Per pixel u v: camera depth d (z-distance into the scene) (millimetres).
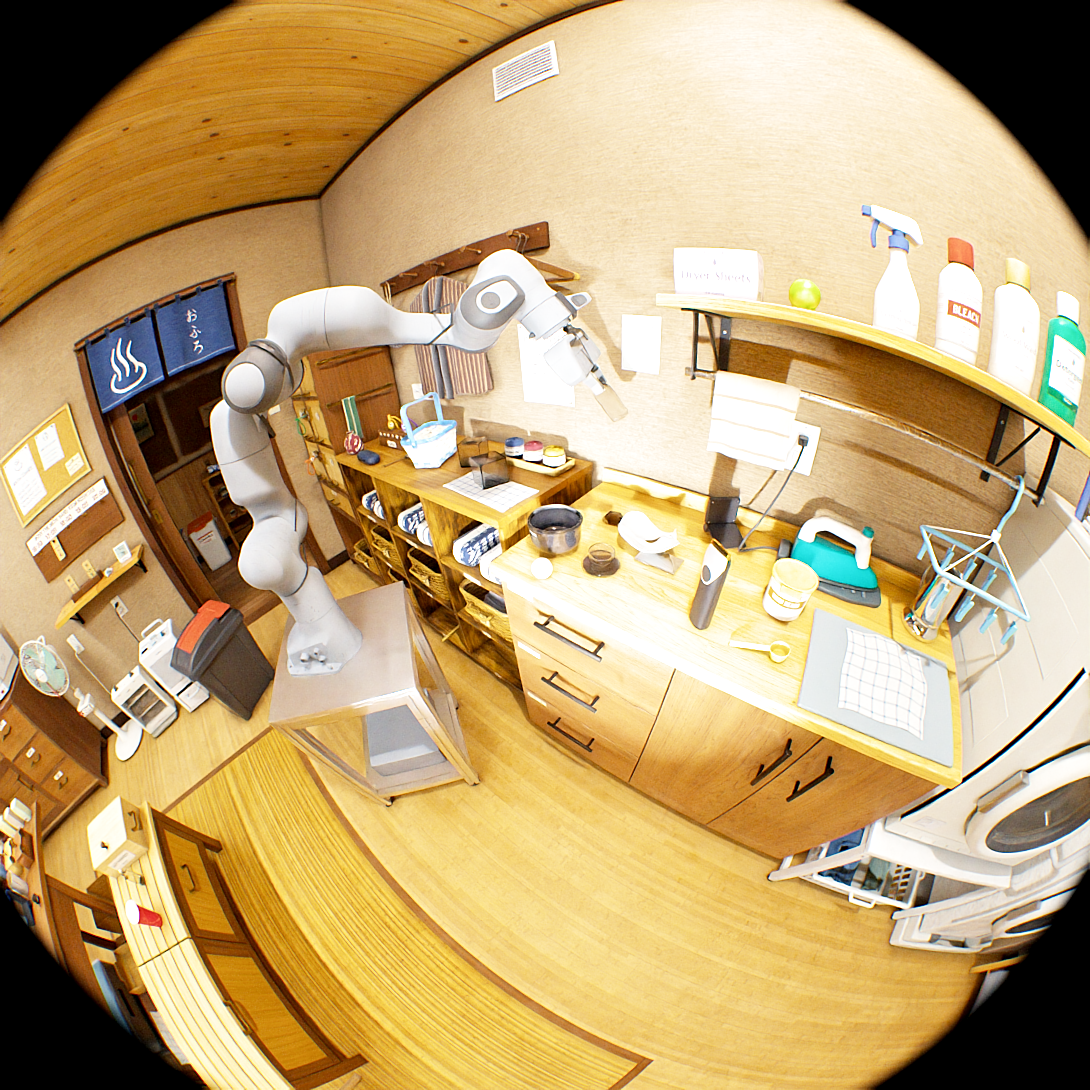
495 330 513
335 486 1616
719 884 726
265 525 550
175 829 566
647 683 671
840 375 513
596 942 637
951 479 413
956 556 455
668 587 685
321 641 705
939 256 206
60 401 506
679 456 888
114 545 997
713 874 760
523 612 844
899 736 328
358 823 971
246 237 961
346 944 576
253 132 349
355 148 770
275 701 662
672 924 649
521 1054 297
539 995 492
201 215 674
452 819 1012
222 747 1138
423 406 1514
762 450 521
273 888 680
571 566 762
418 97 515
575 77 341
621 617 634
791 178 318
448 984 513
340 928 622
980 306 136
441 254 970
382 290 1258
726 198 436
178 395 1858
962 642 407
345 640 760
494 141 587
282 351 389
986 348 227
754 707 509
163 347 897
